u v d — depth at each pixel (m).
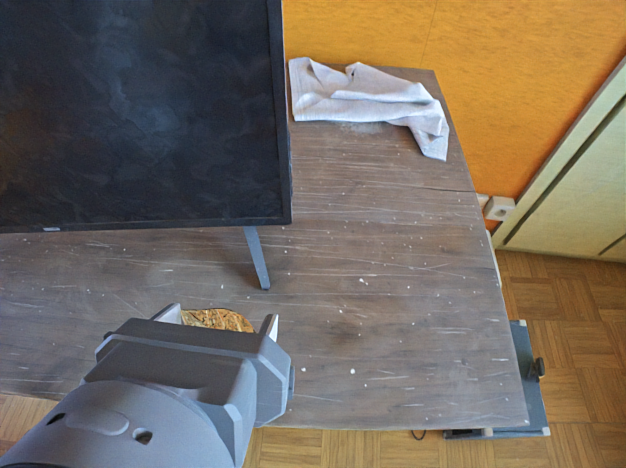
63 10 0.201
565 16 0.612
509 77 0.743
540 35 0.651
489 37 0.675
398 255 0.458
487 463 0.933
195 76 0.252
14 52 0.222
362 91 0.629
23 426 0.975
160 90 0.260
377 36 0.716
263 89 0.266
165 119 0.285
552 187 0.995
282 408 0.192
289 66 0.703
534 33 0.650
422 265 0.449
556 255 1.329
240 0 0.206
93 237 0.472
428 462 0.942
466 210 0.499
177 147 0.313
